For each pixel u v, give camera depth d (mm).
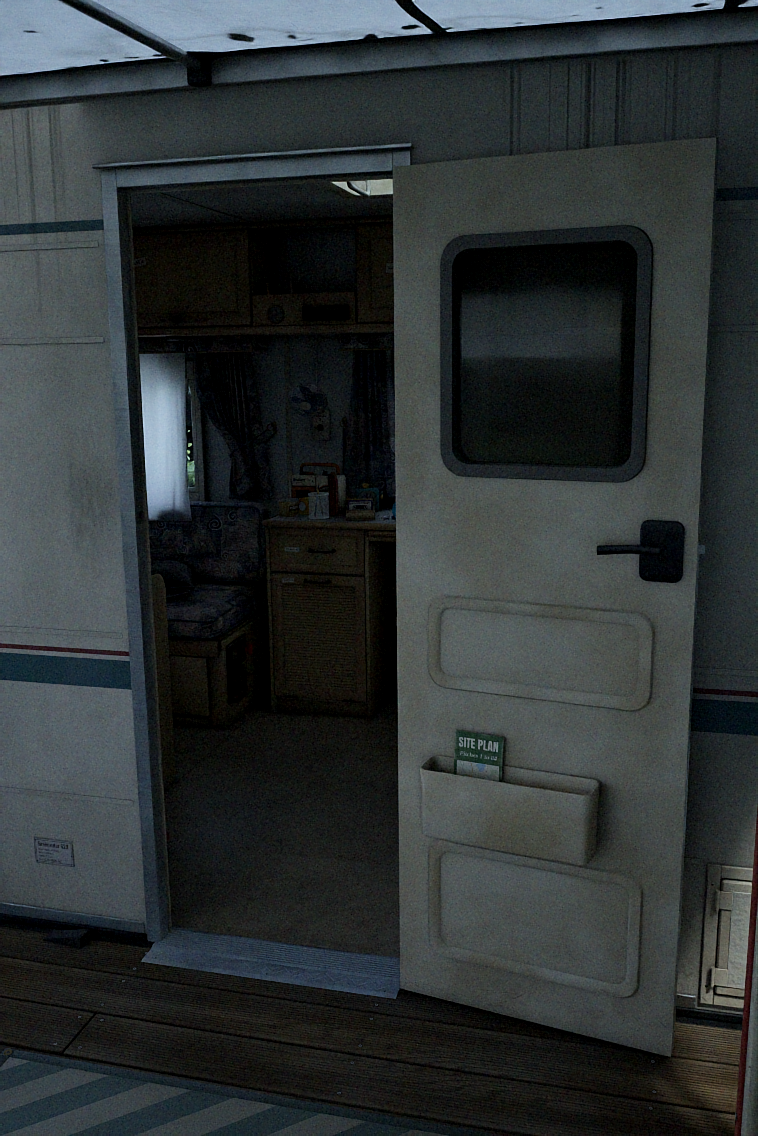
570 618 2028
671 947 2070
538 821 2044
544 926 2179
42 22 1780
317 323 4083
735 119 1906
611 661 2013
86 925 2626
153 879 2546
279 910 2727
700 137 1927
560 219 1898
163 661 3462
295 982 2407
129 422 2325
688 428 1873
